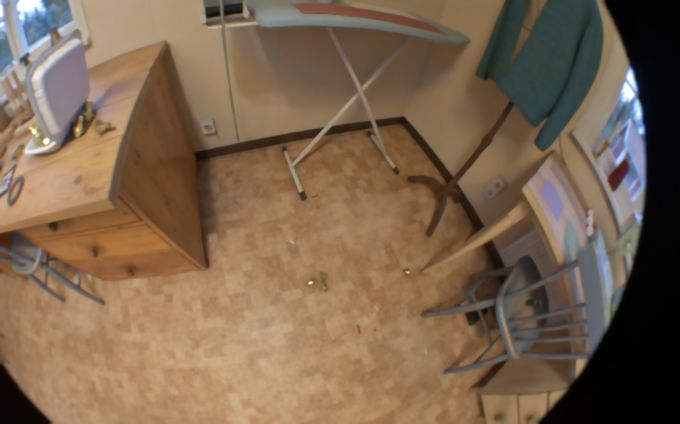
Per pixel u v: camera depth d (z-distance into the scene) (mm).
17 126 358
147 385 472
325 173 1274
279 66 996
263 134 1312
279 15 452
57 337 420
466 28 806
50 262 692
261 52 910
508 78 453
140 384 464
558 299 338
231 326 742
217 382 566
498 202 882
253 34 829
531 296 380
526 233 650
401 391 533
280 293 854
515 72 419
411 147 1464
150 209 470
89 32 498
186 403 464
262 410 499
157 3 570
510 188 794
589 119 259
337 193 1192
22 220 189
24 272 306
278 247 988
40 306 480
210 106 1043
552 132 356
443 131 1236
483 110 894
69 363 353
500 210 869
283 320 778
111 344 551
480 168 994
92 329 561
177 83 879
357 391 562
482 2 622
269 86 1068
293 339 726
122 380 442
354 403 522
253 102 1114
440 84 1153
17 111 412
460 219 1101
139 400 399
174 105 880
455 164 1187
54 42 399
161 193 572
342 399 540
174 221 627
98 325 589
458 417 328
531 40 308
